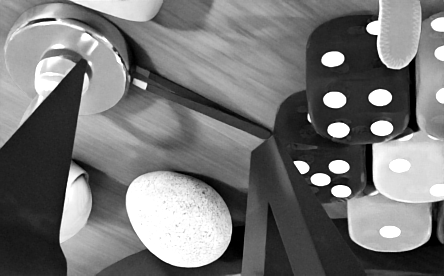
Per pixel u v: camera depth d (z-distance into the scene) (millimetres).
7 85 423
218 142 436
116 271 560
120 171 474
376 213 387
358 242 412
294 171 182
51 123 139
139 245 545
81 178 458
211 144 438
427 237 399
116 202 503
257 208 186
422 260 449
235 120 412
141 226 433
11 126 453
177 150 448
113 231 534
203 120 422
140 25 371
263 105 405
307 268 164
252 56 377
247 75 388
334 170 364
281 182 180
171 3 357
